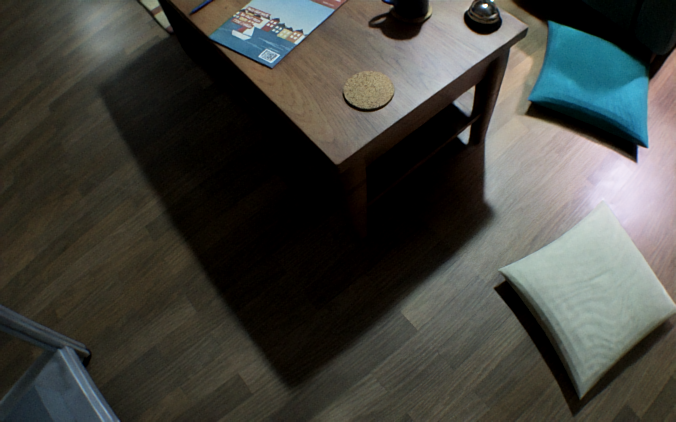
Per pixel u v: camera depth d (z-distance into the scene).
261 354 1.070
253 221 1.246
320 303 1.119
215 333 1.105
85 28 1.829
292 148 1.174
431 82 0.858
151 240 1.250
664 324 0.972
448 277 1.116
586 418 0.901
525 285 1.011
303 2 1.010
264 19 0.994
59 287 1.205
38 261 1.256
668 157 1.203
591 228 1.039
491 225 1.169
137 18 1.788
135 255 1.232
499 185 1.222
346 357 1.049
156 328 1.123
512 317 1.048
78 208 1.334
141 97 1.533
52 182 1.402
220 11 1.040
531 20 1.529
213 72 1.543
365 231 1.165
